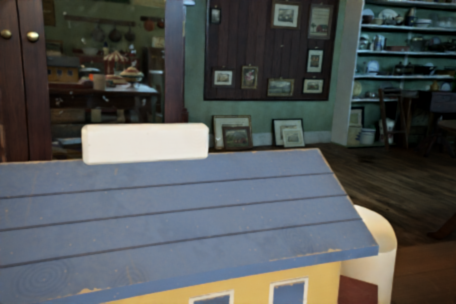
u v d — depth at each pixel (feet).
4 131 4.997
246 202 1.031
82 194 0.932
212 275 0.880
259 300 1.022
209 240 0.927
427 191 11.748
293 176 1.139
